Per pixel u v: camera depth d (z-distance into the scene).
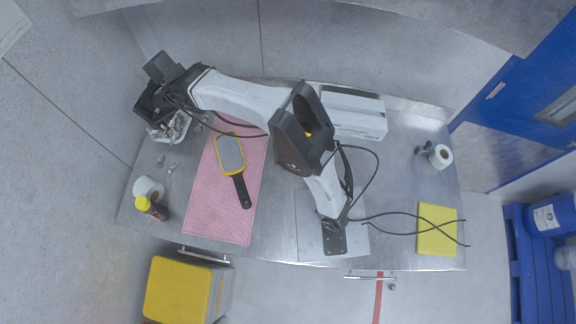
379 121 0.760
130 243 0.837
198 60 0.856
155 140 0.761
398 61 0.726
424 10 0.288
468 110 0.846
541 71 0.540
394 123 0.845
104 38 0.545
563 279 1.140
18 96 0.324
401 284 1.386
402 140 0.813
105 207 0.683
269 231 0.678
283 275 1.433
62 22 0.384
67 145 0.495
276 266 1.457
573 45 0.405
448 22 0.292
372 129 0.752
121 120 0.723
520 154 1.026
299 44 0.744
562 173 1.085
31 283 0.369
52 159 0.448
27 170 0.373
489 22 0.263
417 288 1.367
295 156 0.332
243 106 0.332
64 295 0.472
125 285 0.787
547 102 0.644
